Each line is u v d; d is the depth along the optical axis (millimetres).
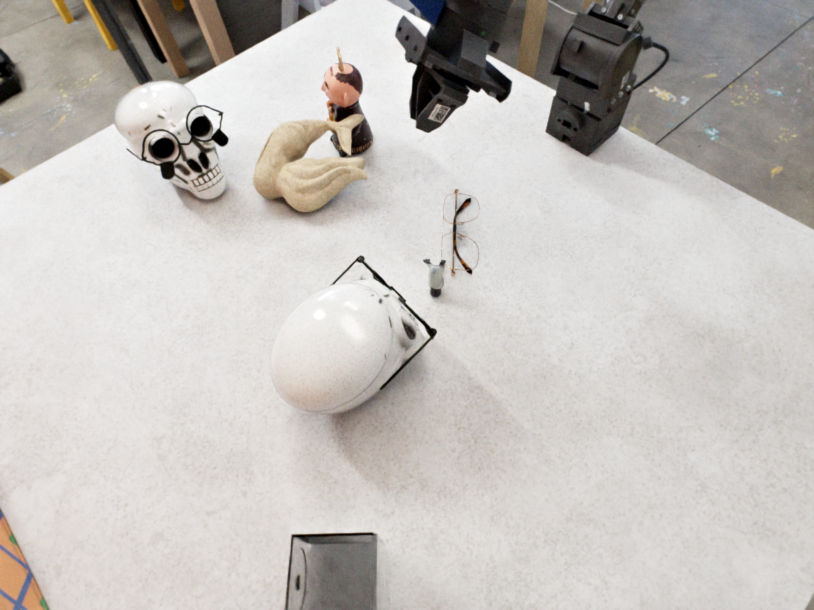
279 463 568
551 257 691
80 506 554
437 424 581
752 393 581
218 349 645
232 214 760
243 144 838
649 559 501
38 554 532
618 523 519
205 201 777
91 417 607
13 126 2021
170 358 642
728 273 664
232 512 543
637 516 521
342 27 997
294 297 679
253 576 511
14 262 735
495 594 492
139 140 691
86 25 2372
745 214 712
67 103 2080
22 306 694
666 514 521
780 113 1839
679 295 651
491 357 620
